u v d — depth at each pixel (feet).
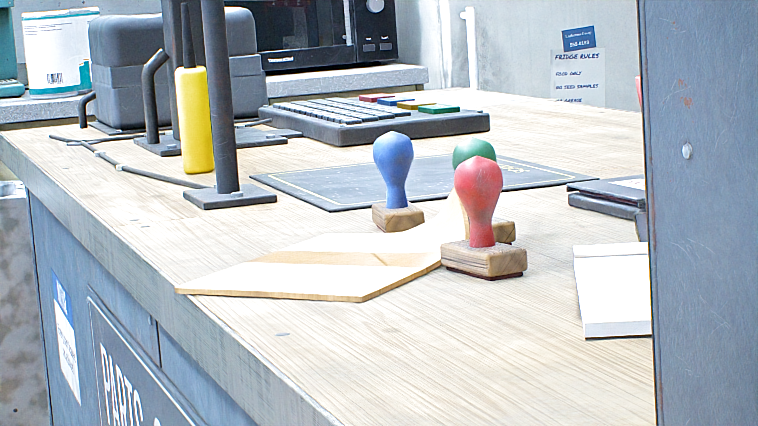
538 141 6.048
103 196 5.359
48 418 8.864
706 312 2.094
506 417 2.453
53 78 12.231
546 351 2.843
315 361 2.890
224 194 4.997
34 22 12.170
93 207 5.110
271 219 4.597
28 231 8.706
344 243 4.015
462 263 3.567
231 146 4.992
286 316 3.286
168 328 3.839
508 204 4.562
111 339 5.616
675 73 2.100
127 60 7.518
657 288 2.223
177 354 4.425
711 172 2.040
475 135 6.408
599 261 3.462
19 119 11.969
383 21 13.334
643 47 2.177
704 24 2.014
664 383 2.231
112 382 5.723
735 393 2.045
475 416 2.470
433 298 3.359
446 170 5.311
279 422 2.834
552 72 13.309
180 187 5.450
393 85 12.843
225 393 3.845
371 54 13.337
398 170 4.188
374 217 4.294
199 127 5.755
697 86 2.049
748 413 2.020
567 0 13.274
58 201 5.794
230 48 7.662
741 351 2.019
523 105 7.546
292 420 2.738
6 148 7.683
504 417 2.454
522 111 7.258
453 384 2.666
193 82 5.730
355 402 2.598
